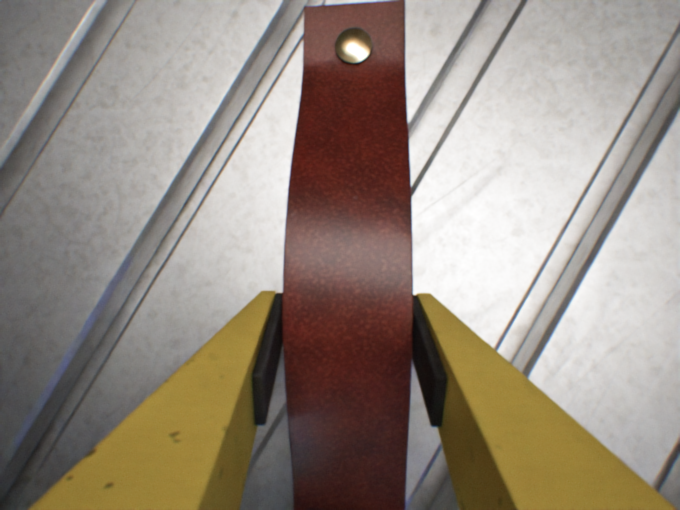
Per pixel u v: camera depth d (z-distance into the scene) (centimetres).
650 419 11.0
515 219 11.6
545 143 11.8
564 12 12.0
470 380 6.9
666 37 11.8
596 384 11.2
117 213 12.4
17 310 12.3
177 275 12.1
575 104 11.8
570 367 11.2
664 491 11.7
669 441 10.9
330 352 9.6
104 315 12.6
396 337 9.4
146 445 5.4
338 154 10.5
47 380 12.1
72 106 12.7
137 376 11.9
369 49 11.9
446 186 11.8
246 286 12.0
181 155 12.4
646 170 11.5
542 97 11.9
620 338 11.2
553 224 11.6
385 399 9.8
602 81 11.8
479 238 11.7
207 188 13.5
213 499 5.1
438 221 11.8
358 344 9.5
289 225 9.8
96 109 12.7
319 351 9.6
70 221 12.4
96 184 12.5
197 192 13.5
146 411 6.0
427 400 8.1
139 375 11.9
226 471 5.8
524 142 11.8
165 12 12.8
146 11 12.8
